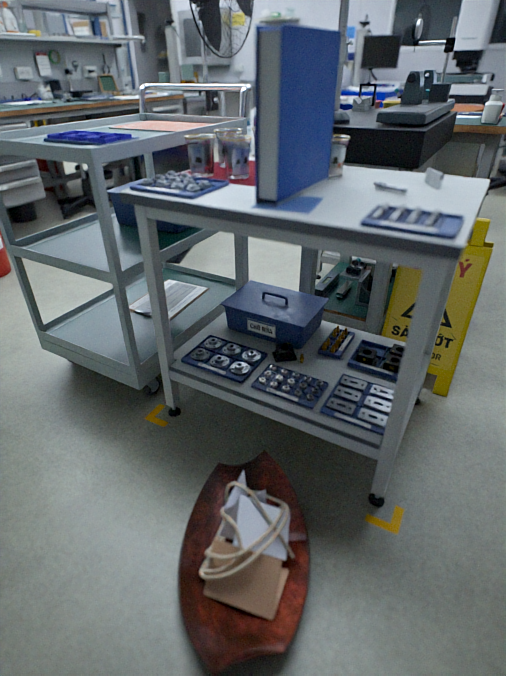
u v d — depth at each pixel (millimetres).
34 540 1060
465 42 3801
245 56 5492
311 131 930
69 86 3465
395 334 1518
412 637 870
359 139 1226
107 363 1407
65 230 1542
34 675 824
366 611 913
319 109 933
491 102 1597
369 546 1036
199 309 1707
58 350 1536
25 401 1503
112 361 1384
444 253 710
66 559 1018
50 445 1326
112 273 1159
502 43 4202
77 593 952
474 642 861
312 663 835
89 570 995
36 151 1076
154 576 981
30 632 887
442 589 949
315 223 802
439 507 1124
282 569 953
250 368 1284
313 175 1004
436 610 913
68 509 1133
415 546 1034
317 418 1103
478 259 1334
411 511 1115
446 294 1222
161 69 7612
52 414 1445
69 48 3428
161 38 7422
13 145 1110
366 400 1143
